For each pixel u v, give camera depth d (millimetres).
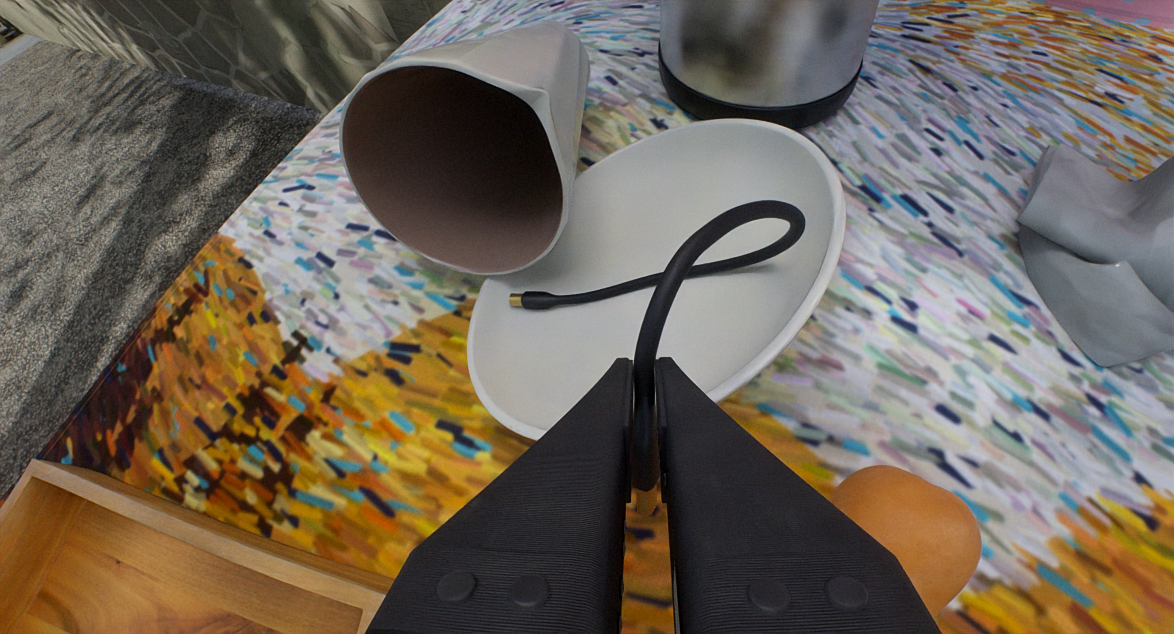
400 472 273
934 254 292
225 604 236
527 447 271
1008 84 358
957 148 331
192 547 254
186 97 2077
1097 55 365
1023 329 260
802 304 169
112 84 2387
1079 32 382
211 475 287
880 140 344
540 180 333
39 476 246
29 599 247
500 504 64
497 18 499
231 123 1859
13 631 241
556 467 74
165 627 233
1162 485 208
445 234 313
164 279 1461
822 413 257
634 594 228
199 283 373
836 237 178
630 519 245
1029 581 201
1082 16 394
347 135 245
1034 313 264
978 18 406
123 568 252
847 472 240
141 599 242
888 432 246
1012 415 239
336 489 273
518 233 311
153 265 1507
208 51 1786
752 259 222
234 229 398
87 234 1684
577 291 300
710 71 327
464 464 271
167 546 256
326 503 269
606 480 70
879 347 269
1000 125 337
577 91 299
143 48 2152
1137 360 240
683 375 116
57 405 1278
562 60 290
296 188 410
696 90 350
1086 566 198
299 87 1674
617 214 320
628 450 92
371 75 212
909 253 295
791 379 268
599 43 447
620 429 89
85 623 238
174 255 1511
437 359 305
